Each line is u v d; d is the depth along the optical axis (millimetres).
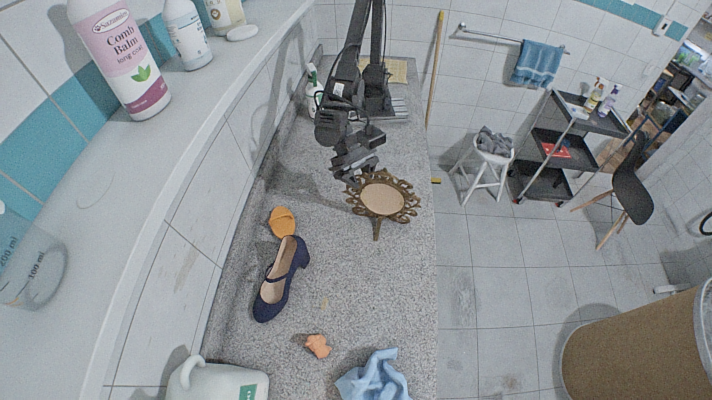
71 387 98
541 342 1259
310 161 911
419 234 739
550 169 1872
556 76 1283
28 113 160
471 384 1173
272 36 372
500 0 1017
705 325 458
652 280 1364
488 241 1679
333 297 642
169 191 201
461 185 1959
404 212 702
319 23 1256
